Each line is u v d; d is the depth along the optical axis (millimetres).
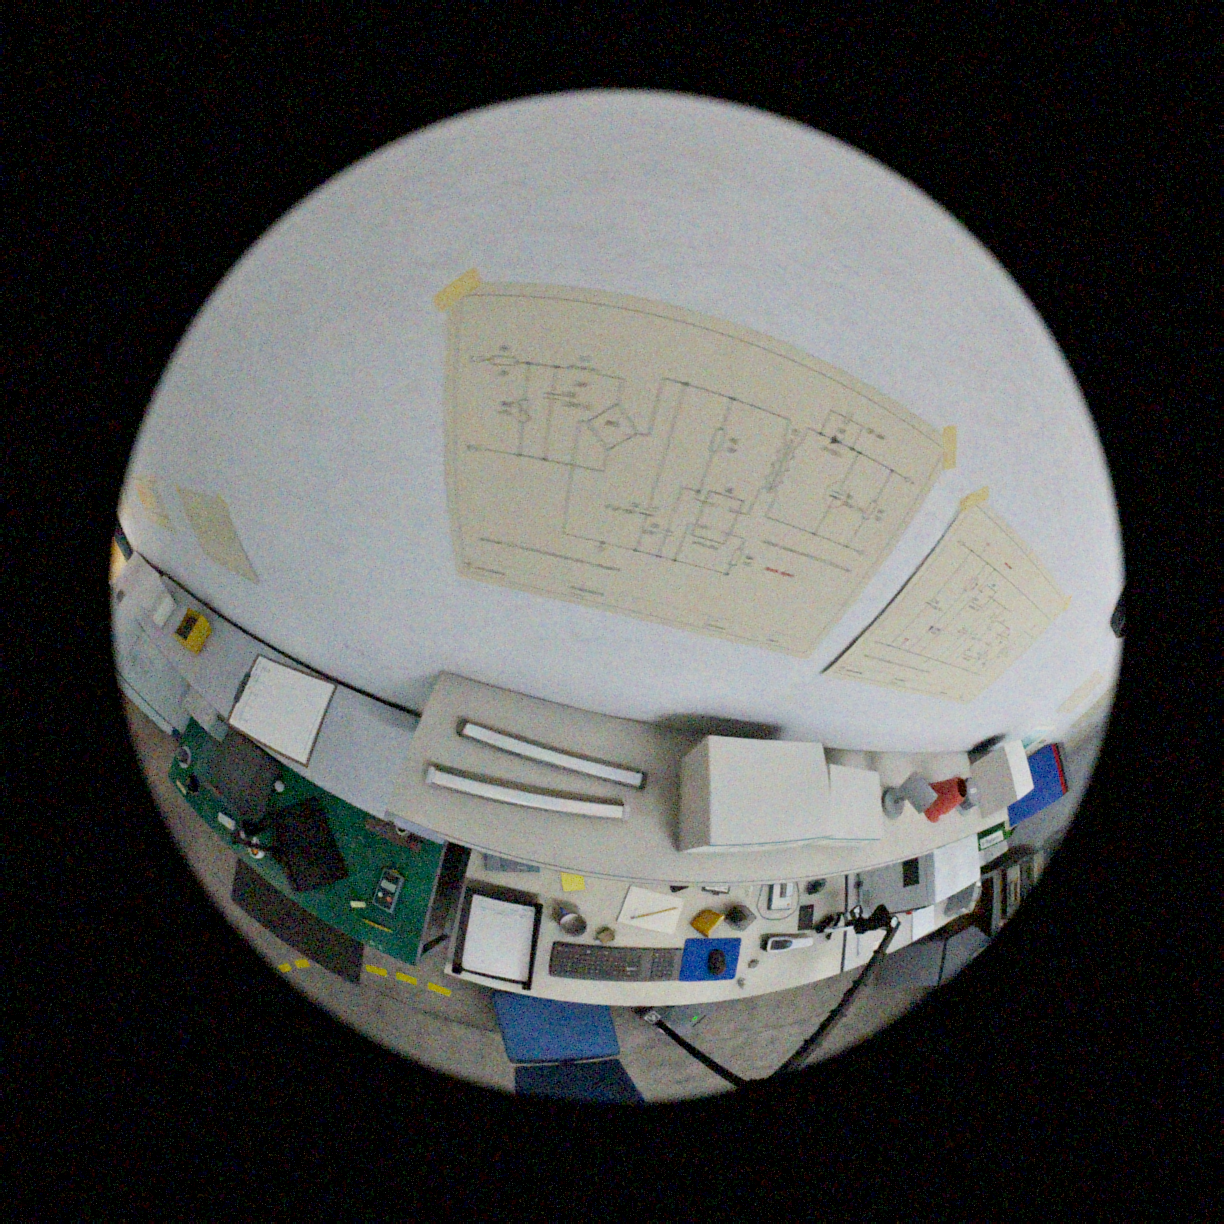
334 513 346
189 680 494
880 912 717
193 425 235
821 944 844
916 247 100
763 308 176
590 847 422
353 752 605
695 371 217
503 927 814
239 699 548
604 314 195
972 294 102
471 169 106
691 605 372
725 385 220
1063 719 527
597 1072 459
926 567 288
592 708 563
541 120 76
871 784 477
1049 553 221
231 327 152
